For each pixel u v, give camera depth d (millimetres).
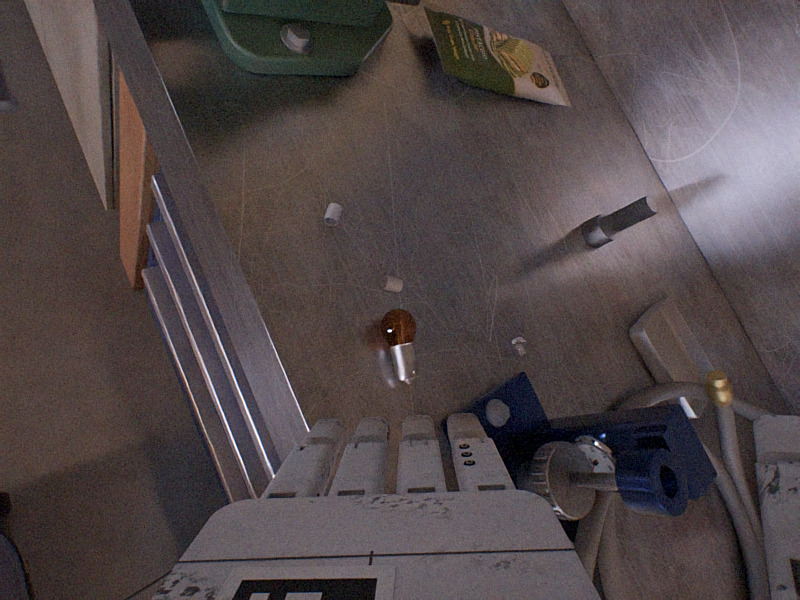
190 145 258
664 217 558
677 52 538
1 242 893
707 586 361
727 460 410
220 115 276
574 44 596
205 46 287
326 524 96
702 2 508
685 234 573
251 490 546
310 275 270
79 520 812
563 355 367
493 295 348
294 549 88
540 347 355
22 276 892
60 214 964
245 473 547
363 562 84
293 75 318
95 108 722
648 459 214
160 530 867
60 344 886
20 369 841
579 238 440
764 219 519
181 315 578
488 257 360
